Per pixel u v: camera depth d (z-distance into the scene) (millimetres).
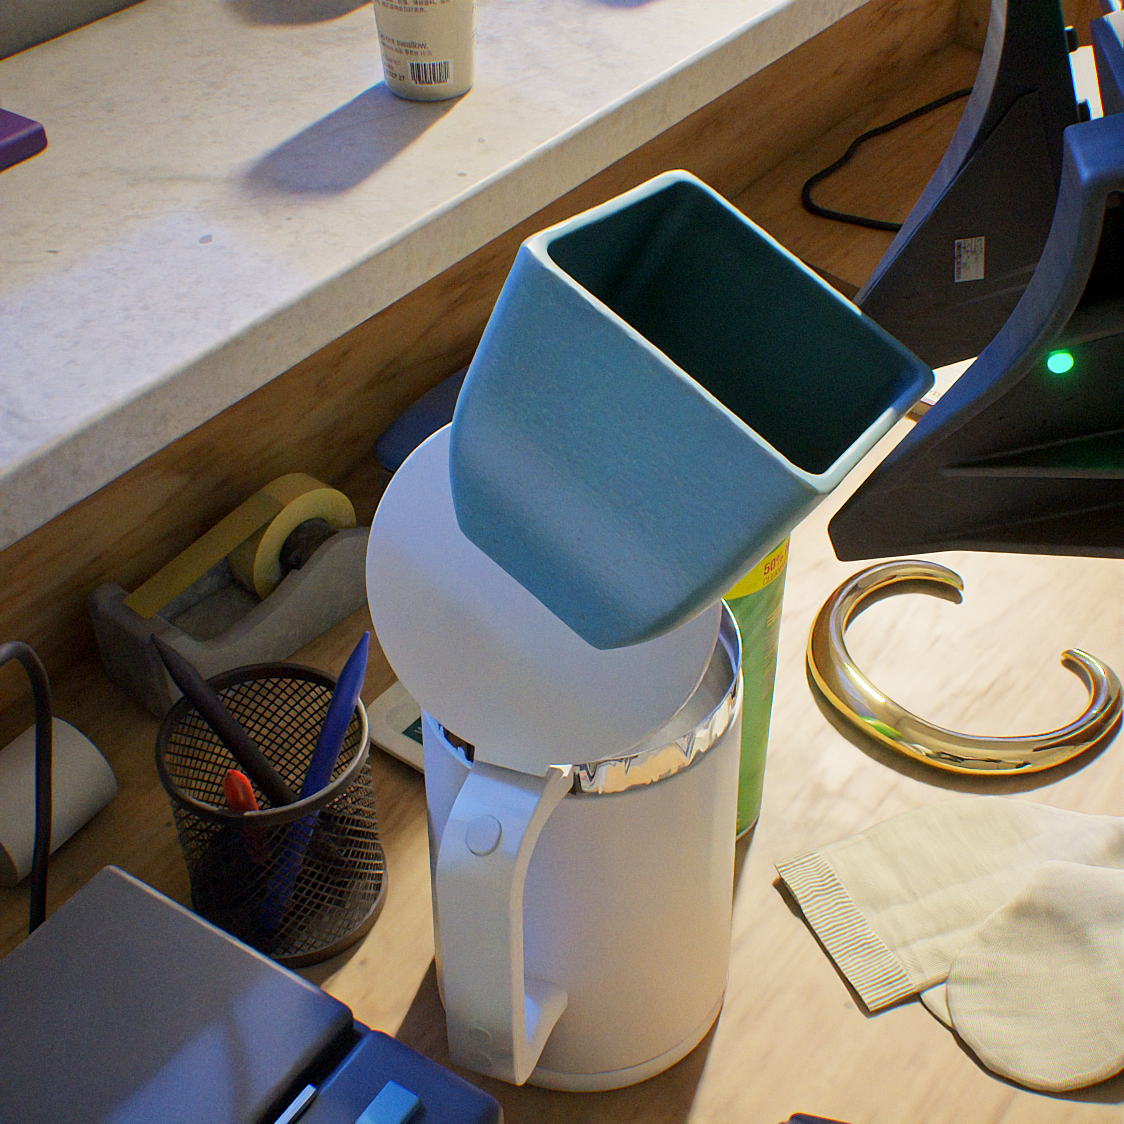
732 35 785
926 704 780
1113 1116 617
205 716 646
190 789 673
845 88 1223
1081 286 315
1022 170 395
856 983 658
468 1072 632
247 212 655
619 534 381
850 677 774
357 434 910
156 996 524
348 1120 498
